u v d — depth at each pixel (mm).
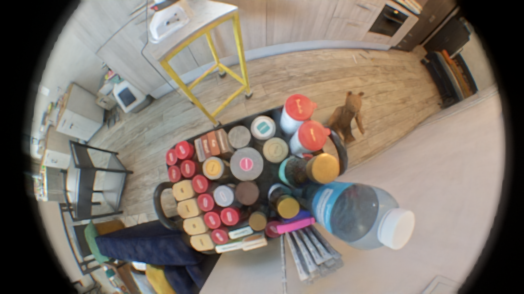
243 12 659
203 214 309
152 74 804
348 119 979
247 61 1238
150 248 323
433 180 231
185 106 1143
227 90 1175
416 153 520
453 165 186
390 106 1216
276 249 360
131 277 626
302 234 224
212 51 852
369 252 186
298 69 1235
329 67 1259
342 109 943
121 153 1042
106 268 392
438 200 156
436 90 1410
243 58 696
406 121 1197
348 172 1019
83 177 417
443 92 1248
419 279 56
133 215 931
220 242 278
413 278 66
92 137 1054
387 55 1399
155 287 326
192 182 301
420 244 111
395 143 1091
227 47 929
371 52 1370
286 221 218
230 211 293
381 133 1150
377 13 695
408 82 1329
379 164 773
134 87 858
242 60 704
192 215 283
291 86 1196
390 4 528
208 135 332
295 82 1205
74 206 316
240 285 220
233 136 353
